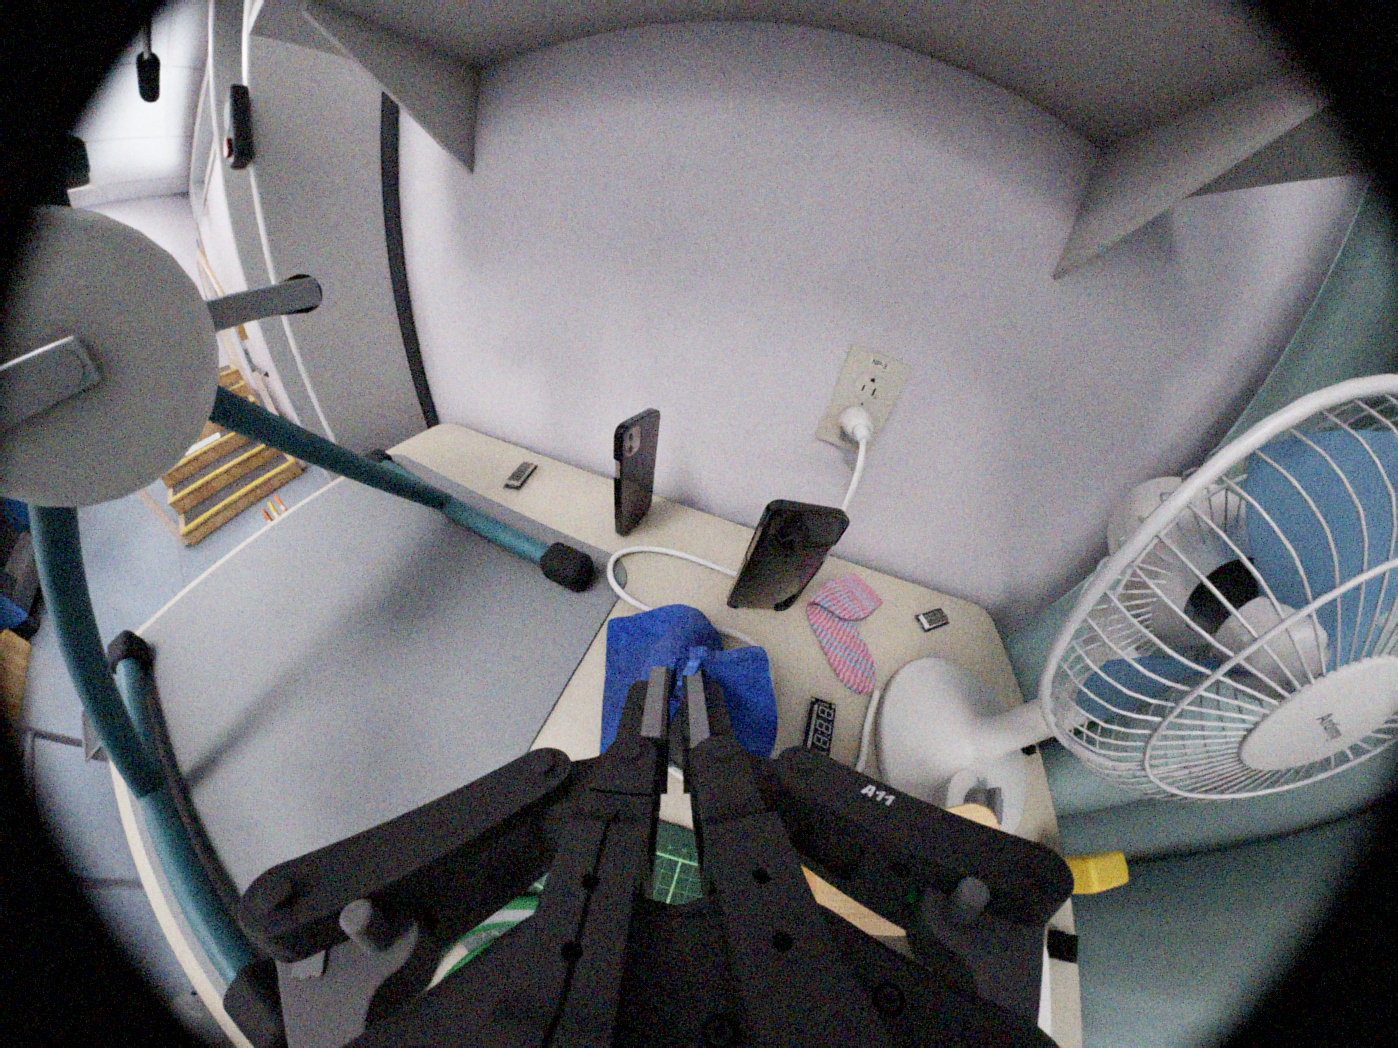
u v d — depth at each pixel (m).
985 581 0.372
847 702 0.237
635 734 0.063
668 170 0.197
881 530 0.377
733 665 0.100
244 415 0.070
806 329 0.264
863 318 0.242
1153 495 0.092
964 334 0.216
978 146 0.114
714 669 0.099
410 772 0.113
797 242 0.217
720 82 0.135
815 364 0.282
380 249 0.245
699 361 0.313
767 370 0.300
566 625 0.242
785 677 0.250
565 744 0.170
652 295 0.280
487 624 0.219
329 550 0.202
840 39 0.088
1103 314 0.143
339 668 0.136
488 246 0.270
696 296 0.271
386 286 0.286
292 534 0.190
